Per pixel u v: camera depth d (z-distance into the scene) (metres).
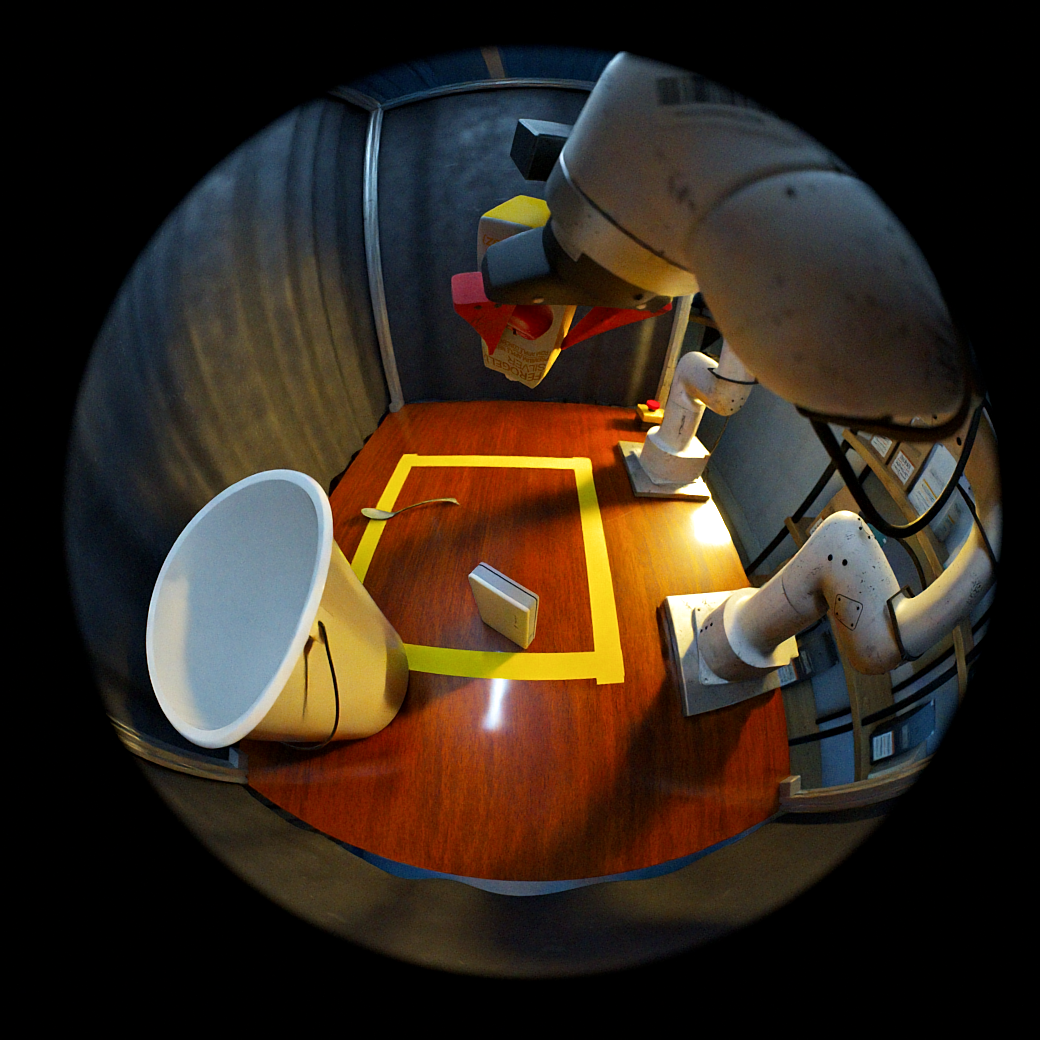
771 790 0.173
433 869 0.136
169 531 0.164
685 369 0.443
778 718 0.258
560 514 0.546
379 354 0.718
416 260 0.547
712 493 1.671
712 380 0.375
